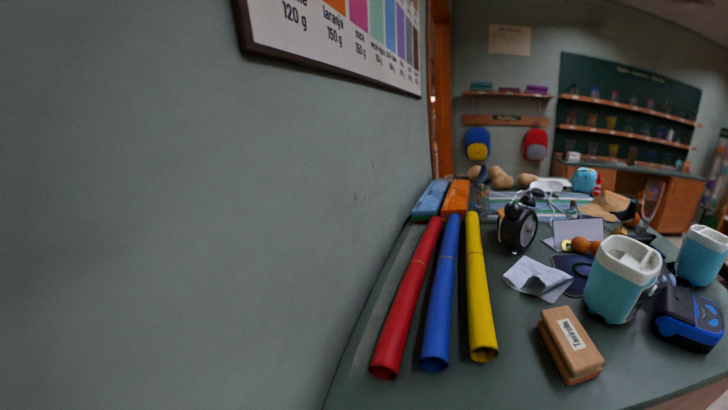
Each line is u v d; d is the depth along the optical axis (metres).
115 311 0.059
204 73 0.100
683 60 2.104
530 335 0.386
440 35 1.567
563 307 0.388
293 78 0.207
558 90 2.208
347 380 0.282
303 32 0.189
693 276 0.491
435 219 0.661
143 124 0.068
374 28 0.373
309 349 0.262
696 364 0.332
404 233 0.670
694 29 1.852
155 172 0.081
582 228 0.646
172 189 0.094
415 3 0.606
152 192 0.080
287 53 0.176
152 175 0.079
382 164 0.559
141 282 0.075
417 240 0.637
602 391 0.302
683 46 2.007
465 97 2.117
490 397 0.291
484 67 1.981
